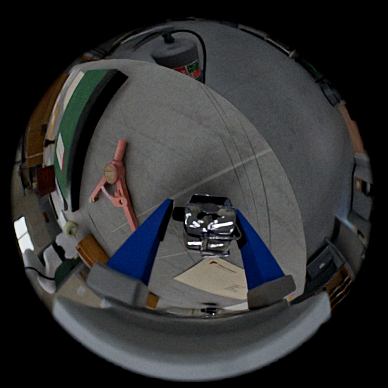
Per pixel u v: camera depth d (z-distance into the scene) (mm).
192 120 78
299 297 648
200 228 60
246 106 578
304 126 466
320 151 483
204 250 65
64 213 227
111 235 157
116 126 87
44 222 849
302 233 94
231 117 71
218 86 543
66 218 235
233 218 59
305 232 840
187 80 61
